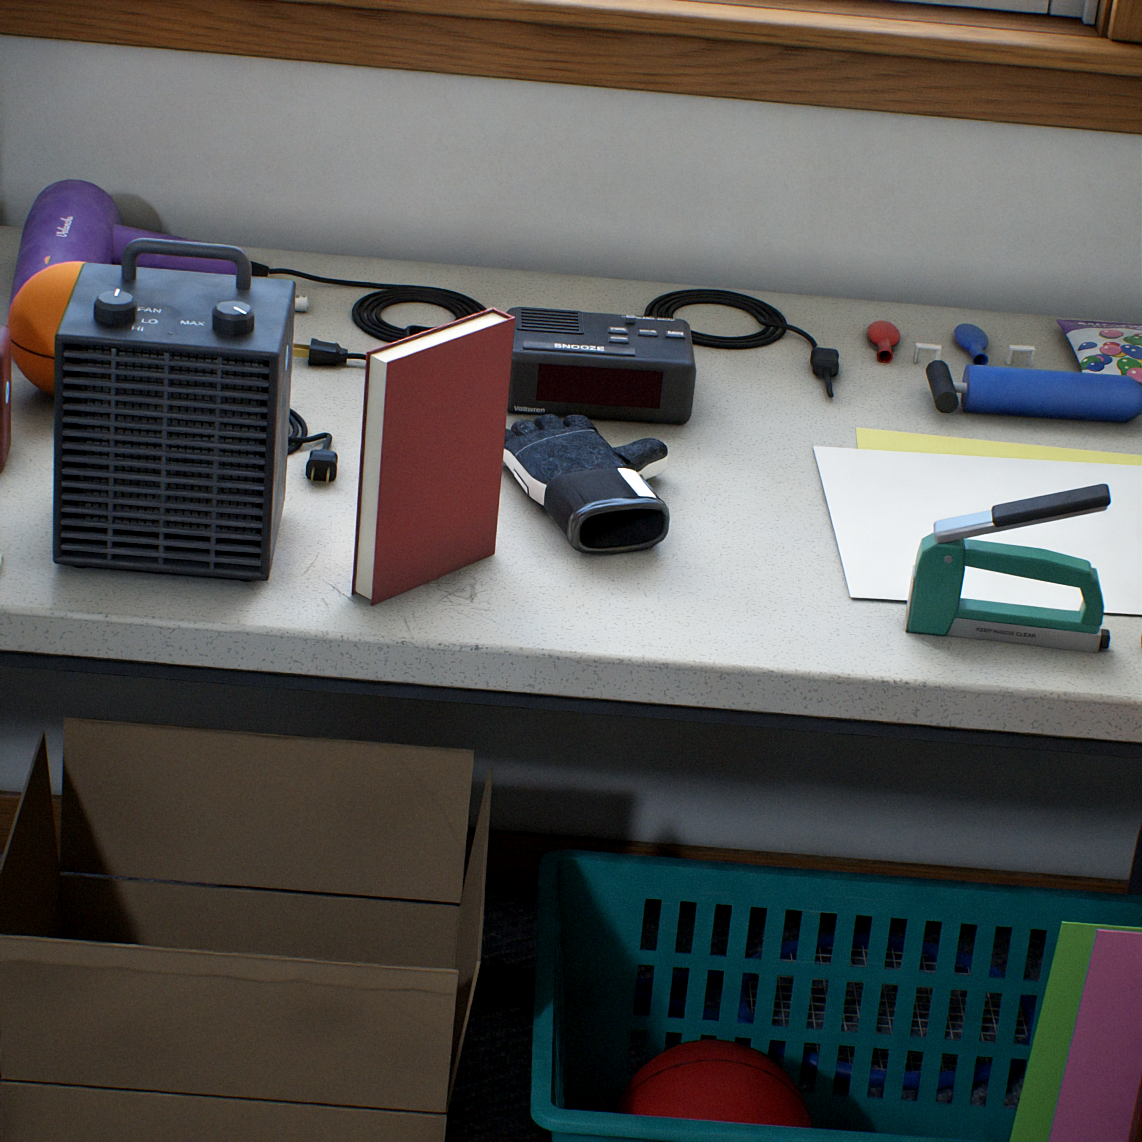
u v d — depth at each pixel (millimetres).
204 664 2440
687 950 3391
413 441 2432
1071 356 3030
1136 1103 2452
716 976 3331
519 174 3077
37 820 2843
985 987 3067
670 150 3064
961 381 2955
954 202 3087
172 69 3030
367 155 3069
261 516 2554
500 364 2476
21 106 3048
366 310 2977
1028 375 2879
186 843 2946
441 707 3361
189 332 2401
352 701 3358
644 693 2449
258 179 3082
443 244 3112
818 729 2493
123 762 2915
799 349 2987
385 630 2440
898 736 2495
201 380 2392
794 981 3064
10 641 2431
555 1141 2703
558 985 2922
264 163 3074
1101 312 3140
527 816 3424
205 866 2955
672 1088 2885
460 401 2456
